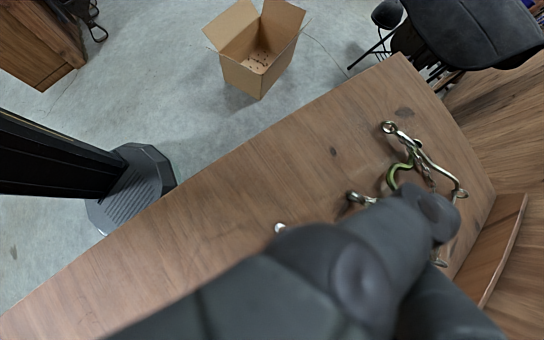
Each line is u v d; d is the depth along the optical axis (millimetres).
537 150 262
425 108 291
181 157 1093
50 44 854
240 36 1049
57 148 426
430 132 279
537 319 97
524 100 422
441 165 266
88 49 1219
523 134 334
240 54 1199
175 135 1121
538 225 171
